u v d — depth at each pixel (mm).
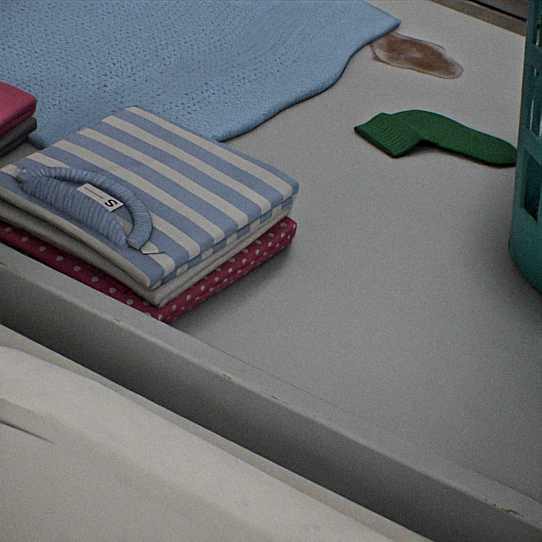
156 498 405
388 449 745
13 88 1072
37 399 416
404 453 744
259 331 929
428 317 974
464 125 1216
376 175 1125
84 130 1002
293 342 925
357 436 750
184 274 910
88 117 1117
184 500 399
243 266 971
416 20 1397
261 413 774
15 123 1059
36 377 424
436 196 1113
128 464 405
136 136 1004
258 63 1246
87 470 415
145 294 891
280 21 1328
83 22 1258
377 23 1356
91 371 758
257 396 770
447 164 1160
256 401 772
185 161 985
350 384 898
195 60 1230
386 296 987
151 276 876
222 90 1191
